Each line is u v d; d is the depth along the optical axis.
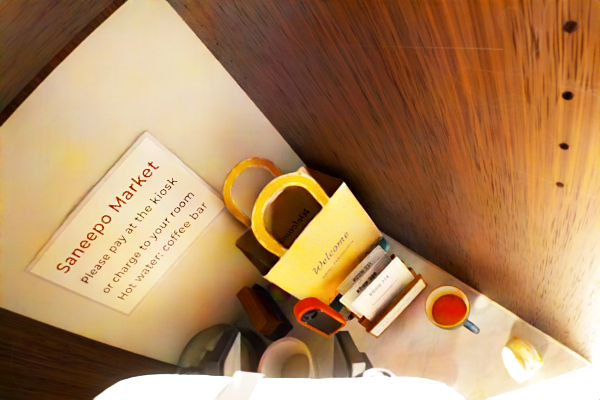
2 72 0.236
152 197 0.469
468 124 0.169
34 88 0.334
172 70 0.417
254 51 0.317
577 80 0.099
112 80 0.379
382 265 0.467
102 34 0.351
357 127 0.292
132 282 0.503
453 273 0.445
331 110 0.304
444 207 0.288
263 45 0.288
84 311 0.477
